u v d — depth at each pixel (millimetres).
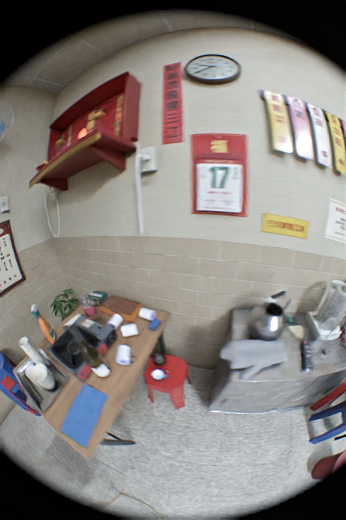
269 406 526
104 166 668
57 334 663
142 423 678
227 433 574
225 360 682
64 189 776
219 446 476
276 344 474
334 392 373
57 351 492
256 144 437
